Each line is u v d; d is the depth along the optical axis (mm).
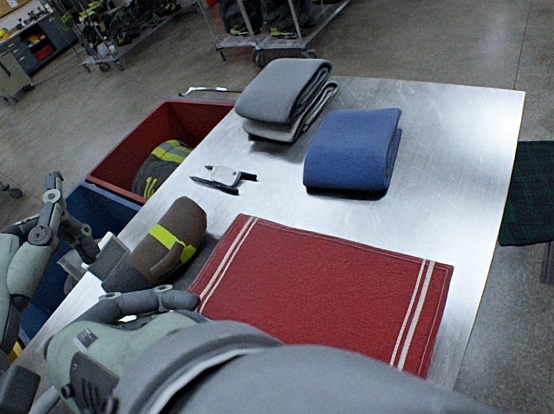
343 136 659
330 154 631
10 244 243
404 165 630
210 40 4173
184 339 88
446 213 535
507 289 1228
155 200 800
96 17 4506
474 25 2567
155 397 75
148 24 4886
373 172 586
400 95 773
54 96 5070
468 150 604
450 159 604
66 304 669
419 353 404
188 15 5502
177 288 609
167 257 579
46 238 258
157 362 81
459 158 598
